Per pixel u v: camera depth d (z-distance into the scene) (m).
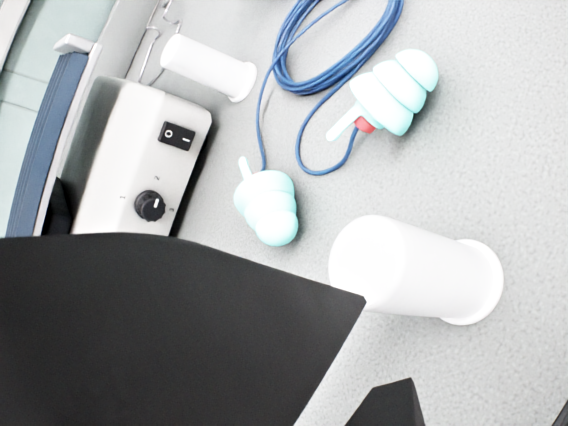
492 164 0.140
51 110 0.238
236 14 0.327
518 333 0.119
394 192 0.172
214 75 0.261
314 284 0.057
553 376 0.105
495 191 0.137
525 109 0.133
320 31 0.235
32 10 0.450
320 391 0.175
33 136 0.322
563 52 0.123
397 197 0.170
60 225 0.280
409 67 0.148
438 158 0.159
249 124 0.267
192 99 0.346
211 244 0.268
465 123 0.152
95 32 0.517
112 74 0.536
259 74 0.273
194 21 0.399
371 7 0.206
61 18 0.480
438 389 0.135
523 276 0.123
